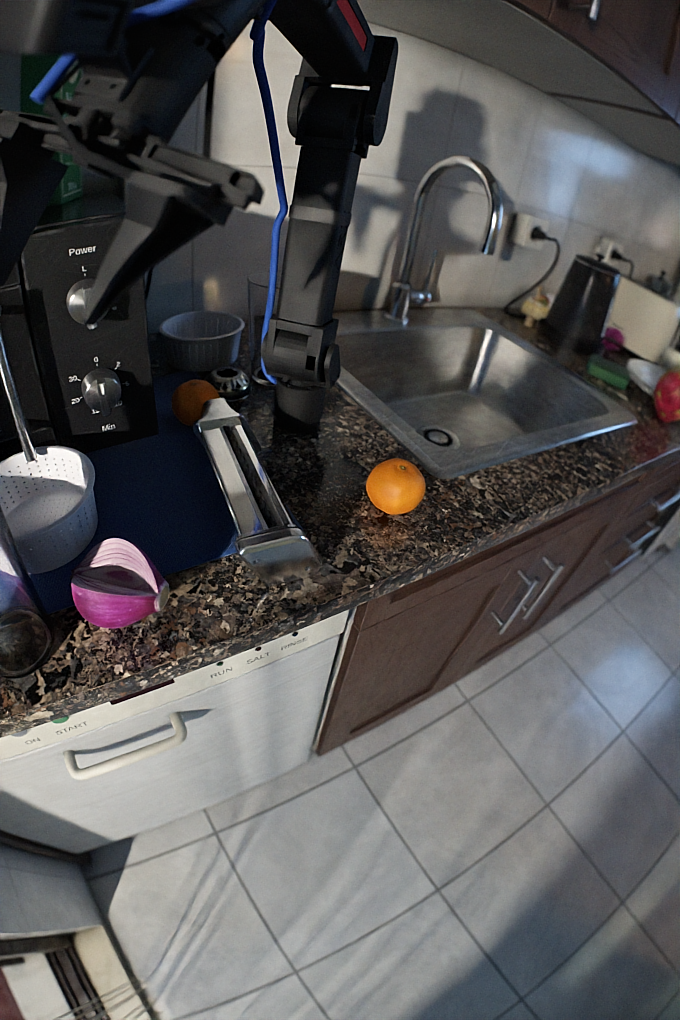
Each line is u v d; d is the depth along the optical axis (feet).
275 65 1.573
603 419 2.400
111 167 0.492
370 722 3.296
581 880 3.031
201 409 1.676
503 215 2.965
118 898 2.564
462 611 2.562
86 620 1.124
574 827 3.401
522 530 1.736
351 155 1.120
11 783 1.380
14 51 0.220
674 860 3.093
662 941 2.500
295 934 2.625
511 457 1.929
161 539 1.350
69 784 1.624
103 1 0.235
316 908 2.798
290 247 1.328
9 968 1.804
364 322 2.813
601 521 2.891
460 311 3.328
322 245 1.303
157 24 0.358
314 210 1.235
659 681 4.626
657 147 2.483
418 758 3.816
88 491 1.194
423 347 3.034
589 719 4.228
